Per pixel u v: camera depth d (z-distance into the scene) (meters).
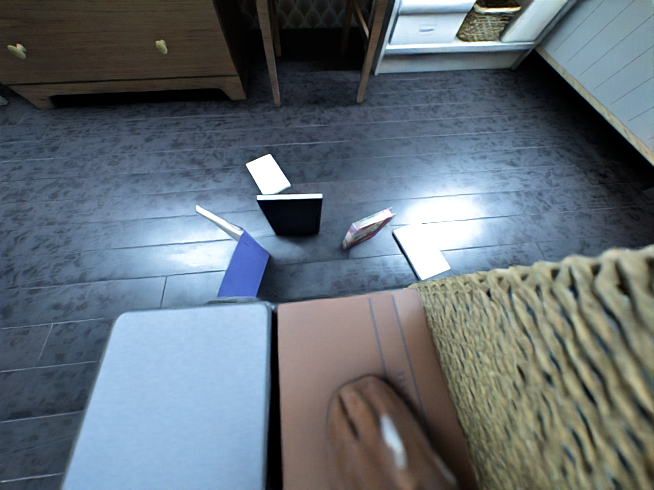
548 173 0.654
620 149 0.703
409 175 0.643
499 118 0.762
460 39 0.806
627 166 0.671
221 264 0.514
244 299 0.480
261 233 0.551
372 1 0.827
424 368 0.258
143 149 0.672
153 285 0.490
